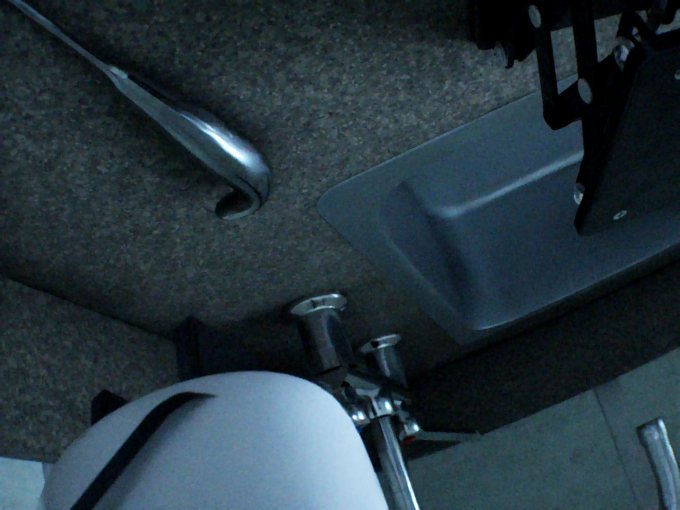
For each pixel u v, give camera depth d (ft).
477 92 0.949
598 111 0.563
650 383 2.264
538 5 0.632
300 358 1.875
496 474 2.384
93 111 0.740
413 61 0.844
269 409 0.289
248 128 0.871
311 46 0.764
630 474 2.169
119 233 1.001
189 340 0.378
